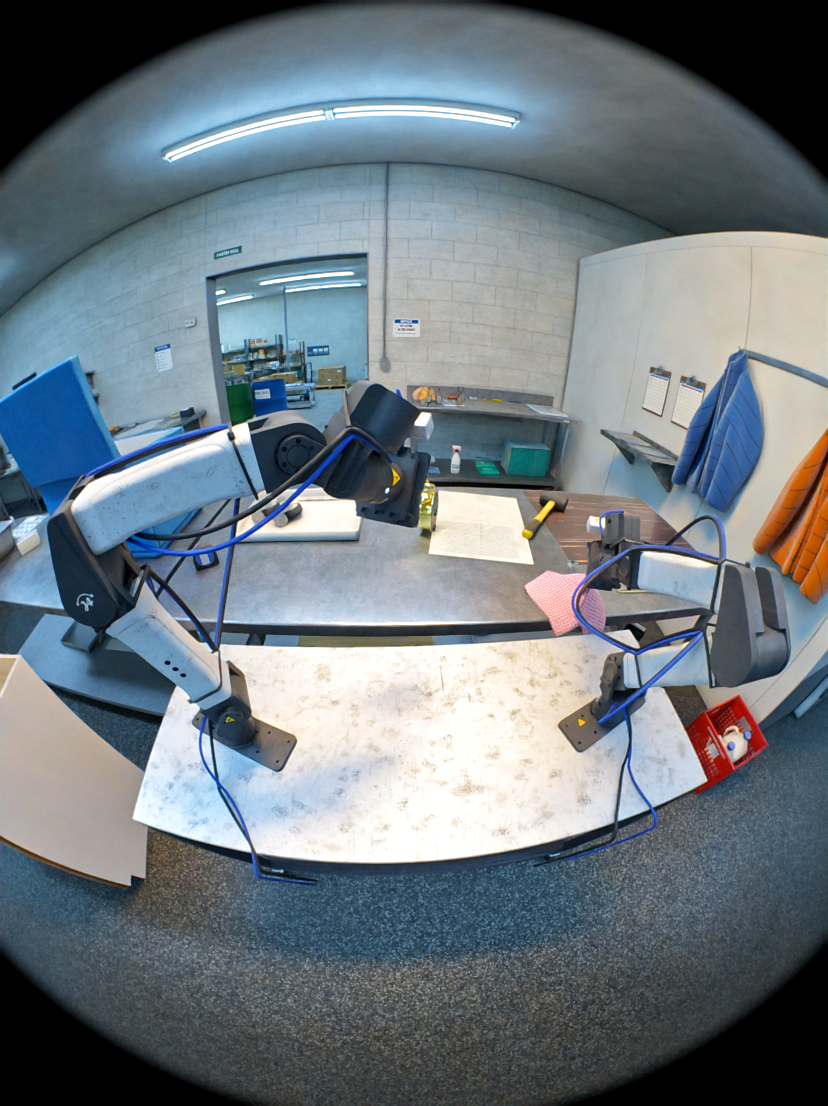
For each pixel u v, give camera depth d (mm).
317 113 754
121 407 2795
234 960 517
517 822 399
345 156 1466
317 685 597
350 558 921
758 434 983
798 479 711
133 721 1260
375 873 772
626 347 1943
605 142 795
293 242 2090
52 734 578
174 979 344
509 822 400
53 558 194
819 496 639
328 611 758
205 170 1163
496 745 507
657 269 1337
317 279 7072
